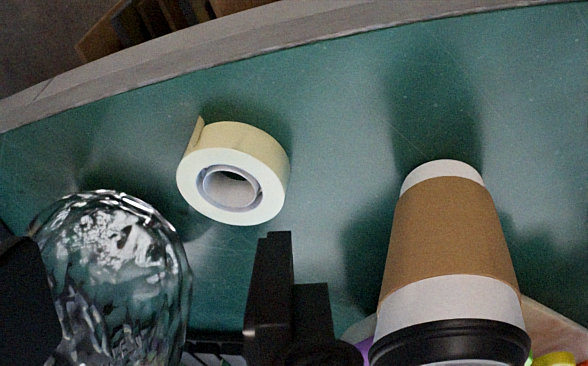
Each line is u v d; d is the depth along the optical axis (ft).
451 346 0.459
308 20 0.658
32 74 3.981
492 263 0.533
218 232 0.946
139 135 0.786
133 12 2.642
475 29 0.551
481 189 0.652
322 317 0.260
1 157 0.905
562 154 0.661
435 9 0.562
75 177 0.903
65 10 3.432
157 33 2.776
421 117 0.666
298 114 0.701
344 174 0.773
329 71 0.639
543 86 0.585
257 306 0.227
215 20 0.807
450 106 0.643
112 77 0.782
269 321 0.212
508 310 0.488
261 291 0.242
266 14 0.741
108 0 3.329
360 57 0.614
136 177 0.867
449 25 0.555
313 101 0.679
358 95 0.659
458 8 0.546
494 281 0.516
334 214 0.848
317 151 0.747
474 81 0.606
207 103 0.713
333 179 0.786
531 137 0.651
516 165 0.695
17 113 0.879
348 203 0.822
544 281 0.905
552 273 0.881
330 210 0.842
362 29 0.589
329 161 0.758
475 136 0.671
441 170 0.683
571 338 1.038
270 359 0.214
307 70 0.643
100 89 0.762
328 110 0.687
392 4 0.611
